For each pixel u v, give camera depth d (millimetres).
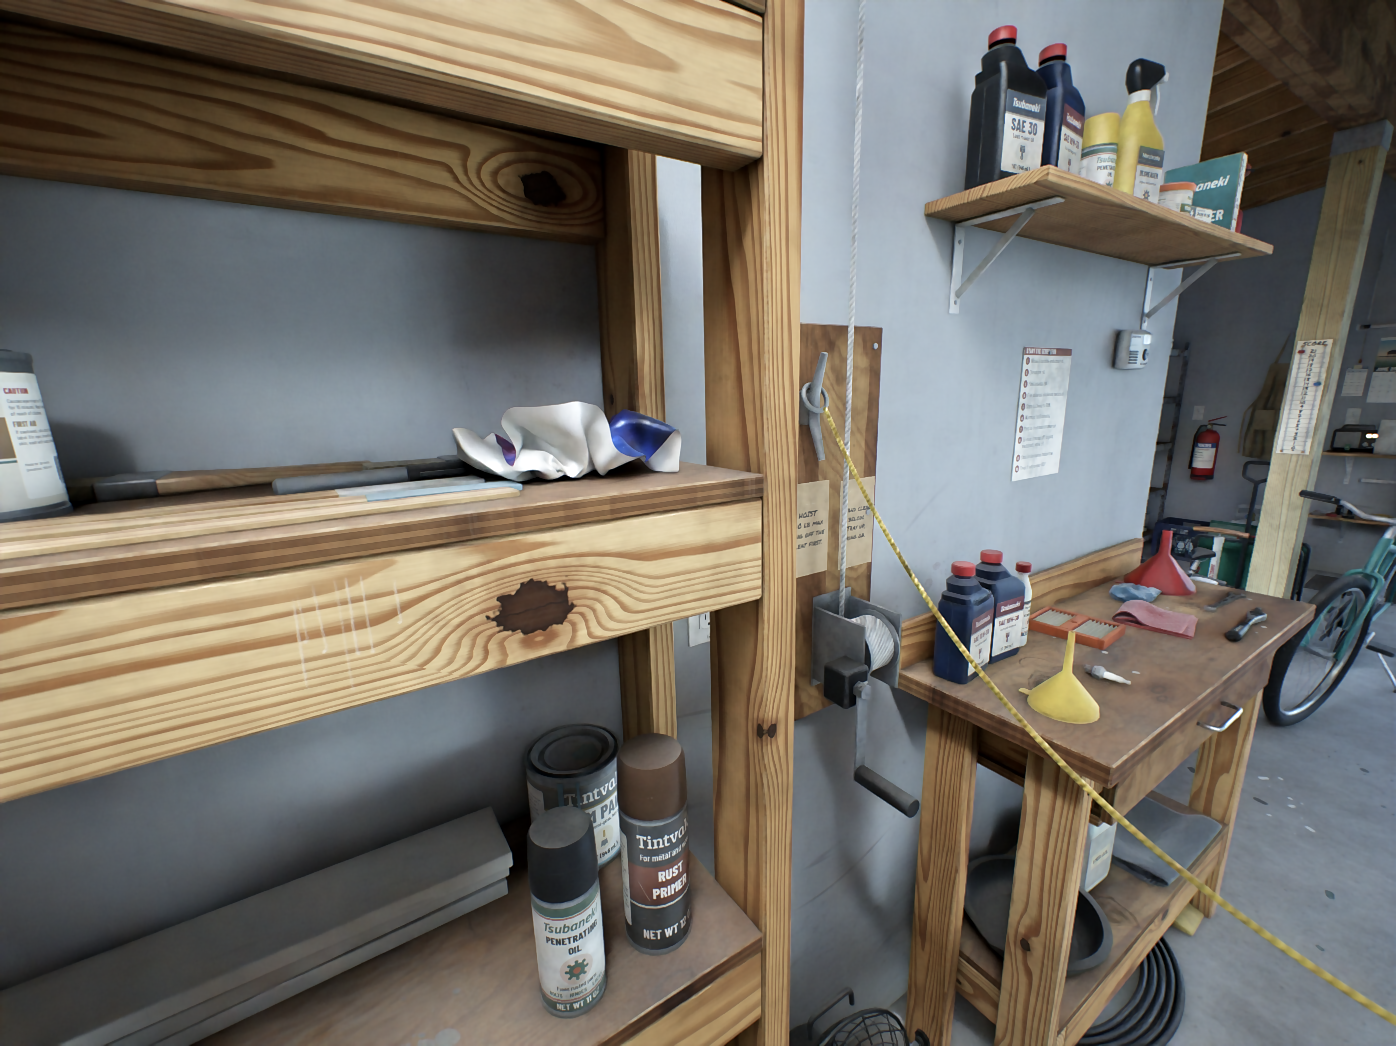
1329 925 1571
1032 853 1002
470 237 609
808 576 949
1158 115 1349
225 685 306
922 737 1261
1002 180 865
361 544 328
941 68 941
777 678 533
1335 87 2088
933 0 905
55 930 524
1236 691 1248
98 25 262
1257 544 2868
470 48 316
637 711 768
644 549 432
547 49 337
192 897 576
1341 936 1539
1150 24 1261
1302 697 2687
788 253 456
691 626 854
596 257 677
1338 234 2506
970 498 1201
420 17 301
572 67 346
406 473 464
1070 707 941
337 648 332
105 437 486
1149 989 1402
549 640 403
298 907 565
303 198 498
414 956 571
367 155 516
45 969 524
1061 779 942
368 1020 514
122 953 522
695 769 914
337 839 641
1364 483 4175
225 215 502
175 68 442
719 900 626
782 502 498
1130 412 1542
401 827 678
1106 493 1548
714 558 470
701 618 860
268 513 344
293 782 608
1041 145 912
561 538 394
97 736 281
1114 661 1137
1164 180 1347
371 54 293
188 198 488
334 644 330
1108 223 1052
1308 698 2505
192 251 495
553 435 456
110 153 431
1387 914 1599
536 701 744
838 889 1187
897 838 1277
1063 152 935
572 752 690
